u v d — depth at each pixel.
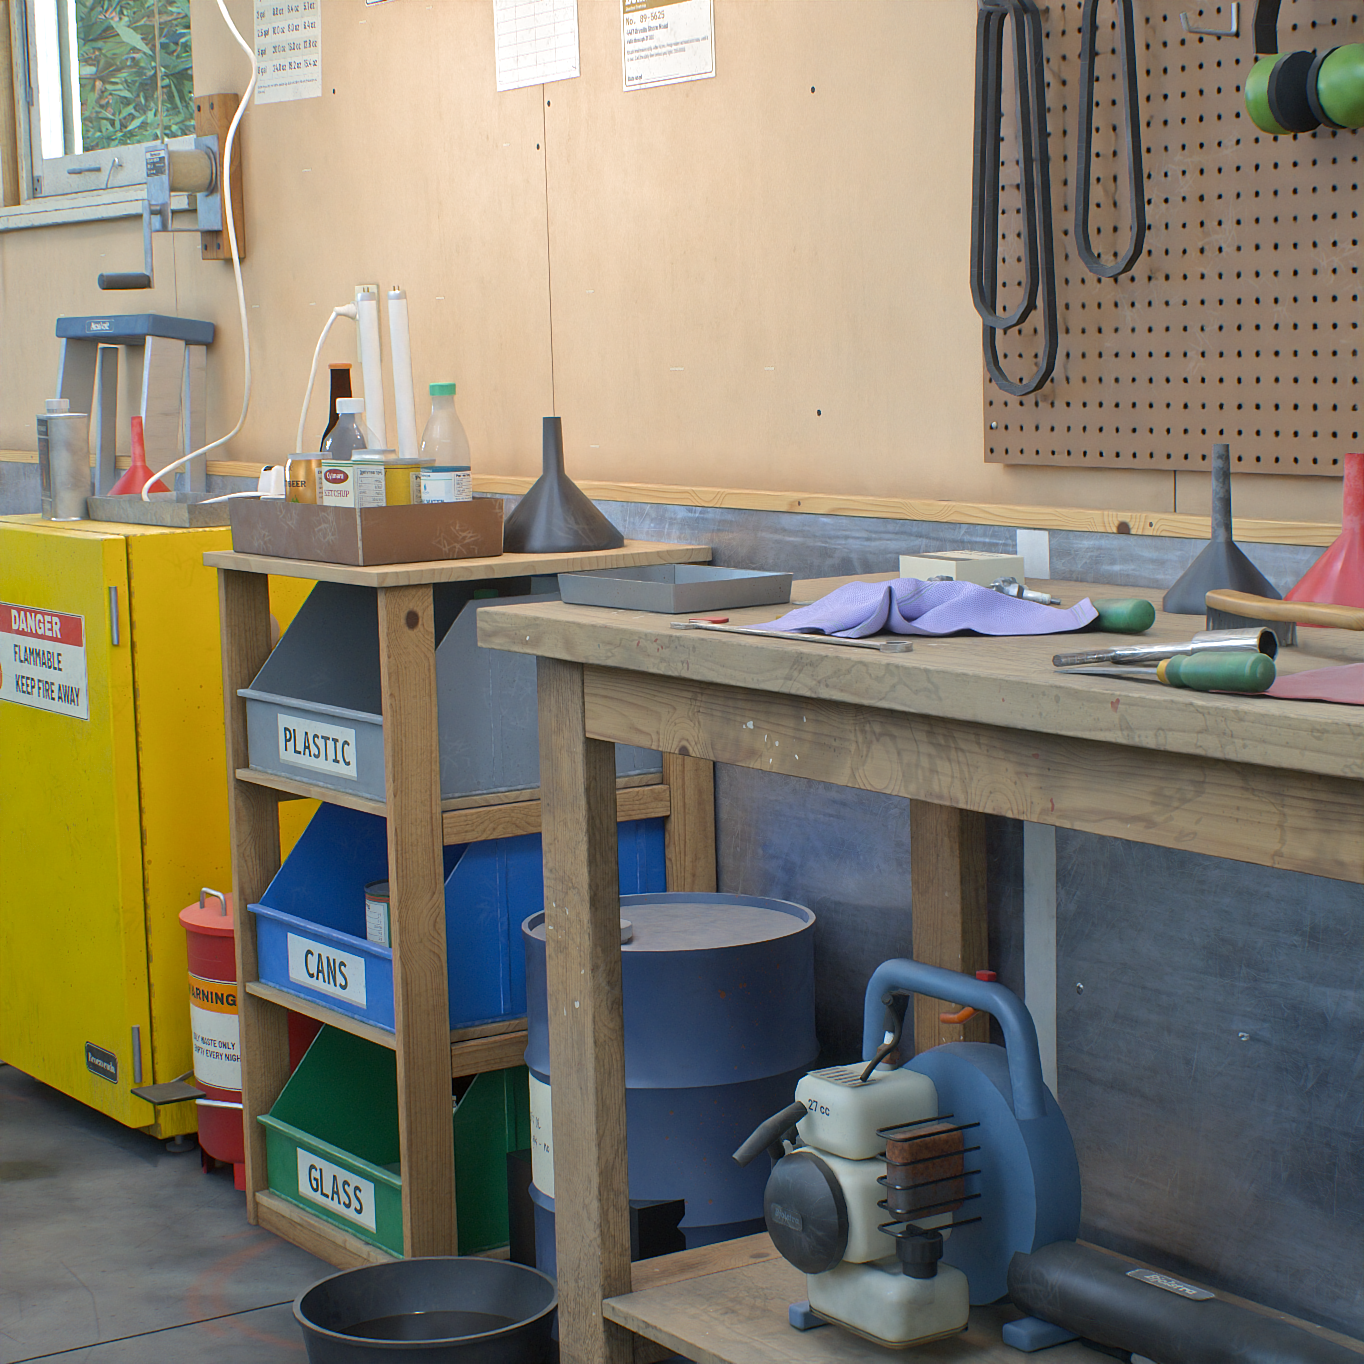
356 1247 3.702
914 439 3.405
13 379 5.708
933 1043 3.328
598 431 3.969
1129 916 3.126
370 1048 4.001
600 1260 3.046
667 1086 3.349
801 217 3.548
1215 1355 2.644
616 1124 3.042
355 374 4.534
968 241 3.293
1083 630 2.662
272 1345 3.477
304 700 3.719
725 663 2.667
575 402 4.011
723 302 3.699
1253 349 2.909
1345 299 2.802
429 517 3.579
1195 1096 3.066
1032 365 3.185
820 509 3.512
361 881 3.972
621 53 3.841
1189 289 2.975
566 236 3.992
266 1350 3.461
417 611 3.500
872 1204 2.832
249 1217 3.954
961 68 3.277
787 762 2.691
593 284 3.947
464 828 3.560
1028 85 3.150
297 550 3.672
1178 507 3.052
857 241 3.461
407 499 3.693
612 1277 3.055
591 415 3.980
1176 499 3.053
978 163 3.157
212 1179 4.166
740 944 3.354
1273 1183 2.981
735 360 3.689
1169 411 3.015
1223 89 2.911
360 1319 3.471
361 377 4.518
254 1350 3.462
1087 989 3.193
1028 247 3.100
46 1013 4.482
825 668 2.541
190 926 4.058
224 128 4.773
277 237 4.713
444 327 4.291
